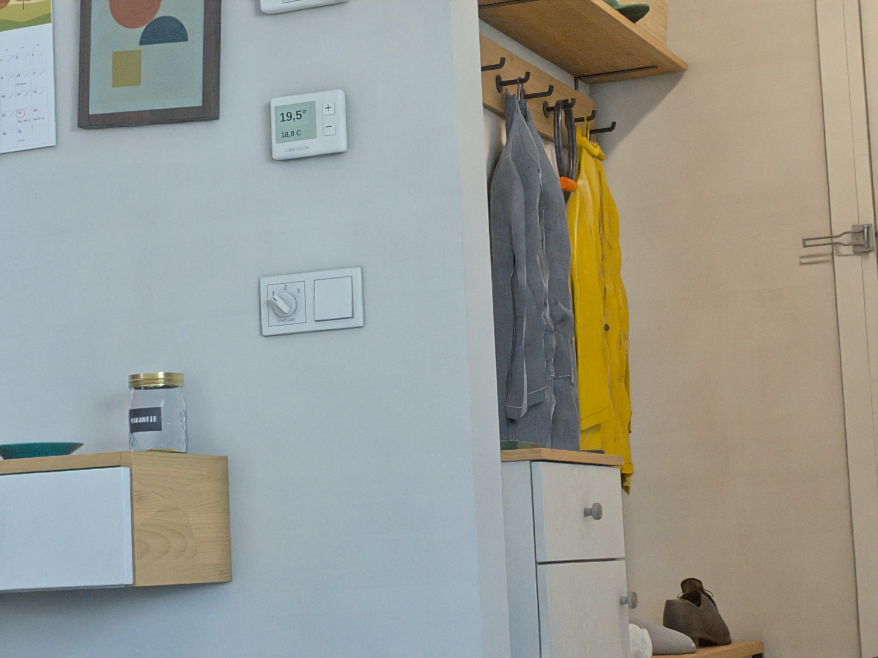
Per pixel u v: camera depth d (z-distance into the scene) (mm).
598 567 3556
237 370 2826
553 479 3381
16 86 3001
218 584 2809
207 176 2871
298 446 2780
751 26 4641
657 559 4617
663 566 4610
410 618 2695
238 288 2837
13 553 2622
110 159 2935
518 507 3342
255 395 2812
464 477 2683
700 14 4690
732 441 4574
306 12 2834
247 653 2783
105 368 2908
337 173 2794
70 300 2940
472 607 2663
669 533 4611
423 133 2749
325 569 2749
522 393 3917
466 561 2672
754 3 4643
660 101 4709
